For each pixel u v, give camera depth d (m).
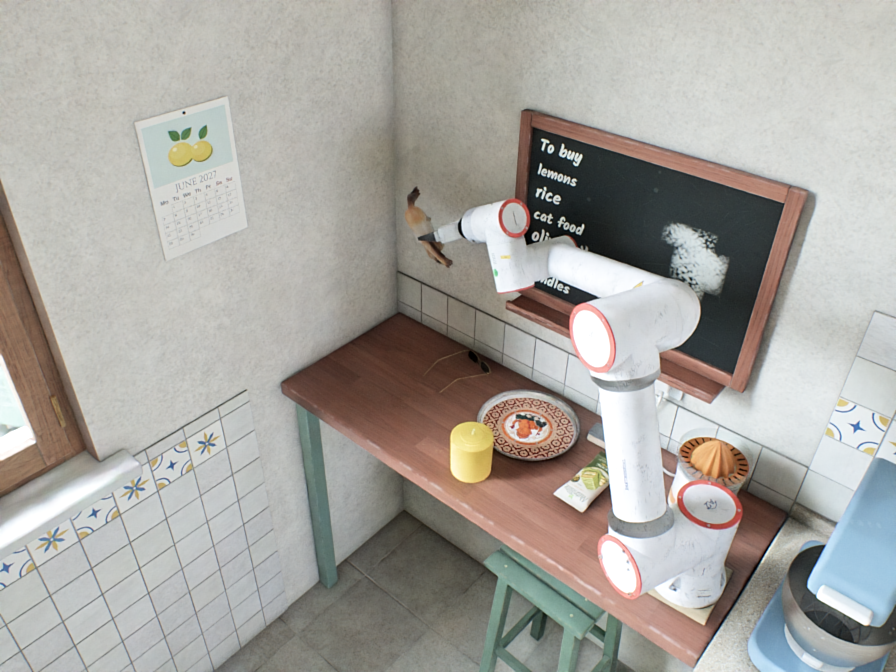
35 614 1.641
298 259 1.855
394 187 2.028
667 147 1.454
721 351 1.561
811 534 1.584
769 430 1.581
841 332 1.384
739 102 1.324
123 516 1.730
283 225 1.773
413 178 1.968
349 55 1.723
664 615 1.420
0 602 1.557
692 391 1.567
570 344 1.856
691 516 1.326
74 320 1.448
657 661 2.178
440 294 2.091
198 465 1.857
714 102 1.354
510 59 1.605
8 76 1.188
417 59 1.779
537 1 1.501
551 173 1.651
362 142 1.867
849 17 1.153
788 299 1.425
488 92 1.683
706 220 1.454
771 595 1.459
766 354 1.508
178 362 1.689
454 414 1.881
